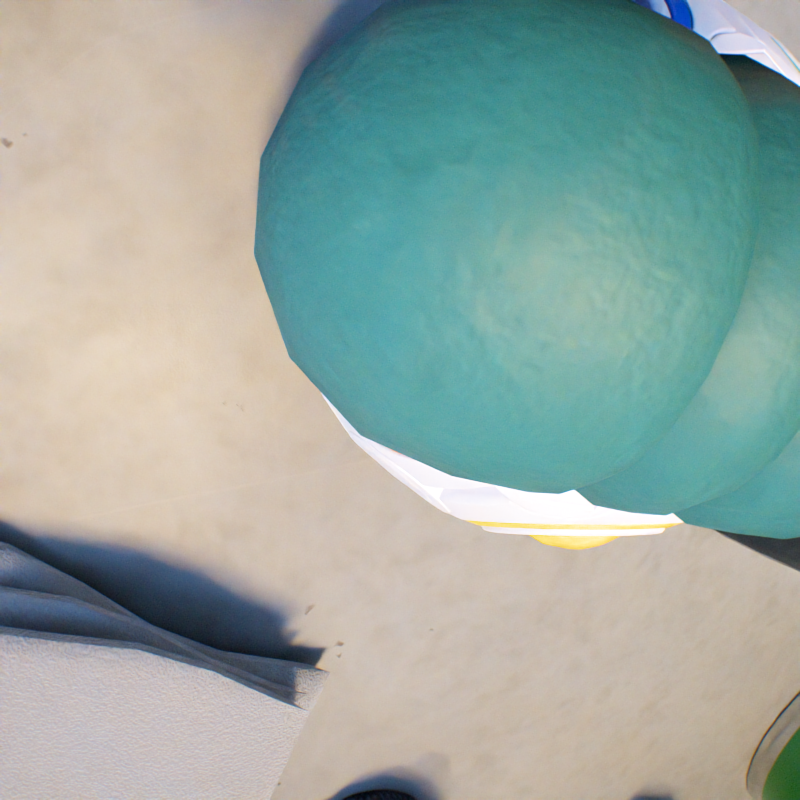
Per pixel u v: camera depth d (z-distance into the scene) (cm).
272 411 12.5
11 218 10.1
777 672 20.3
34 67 9.4
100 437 11.7
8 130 9.6
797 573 18.8
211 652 13.1
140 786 11.5
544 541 8.7
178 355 11.6
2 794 10.8
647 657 17.9
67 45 9.5
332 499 13.4
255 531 13.2
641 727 19.0
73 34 9.4
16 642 10.0
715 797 22.0
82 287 10.8
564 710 17.6
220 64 10.2
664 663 18.2
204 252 11.2
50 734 10.6
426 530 14.3
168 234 10.9
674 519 7.8
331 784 16.1
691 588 17.5
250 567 13.4
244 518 13.0
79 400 11.4
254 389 12.2
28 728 10.5
